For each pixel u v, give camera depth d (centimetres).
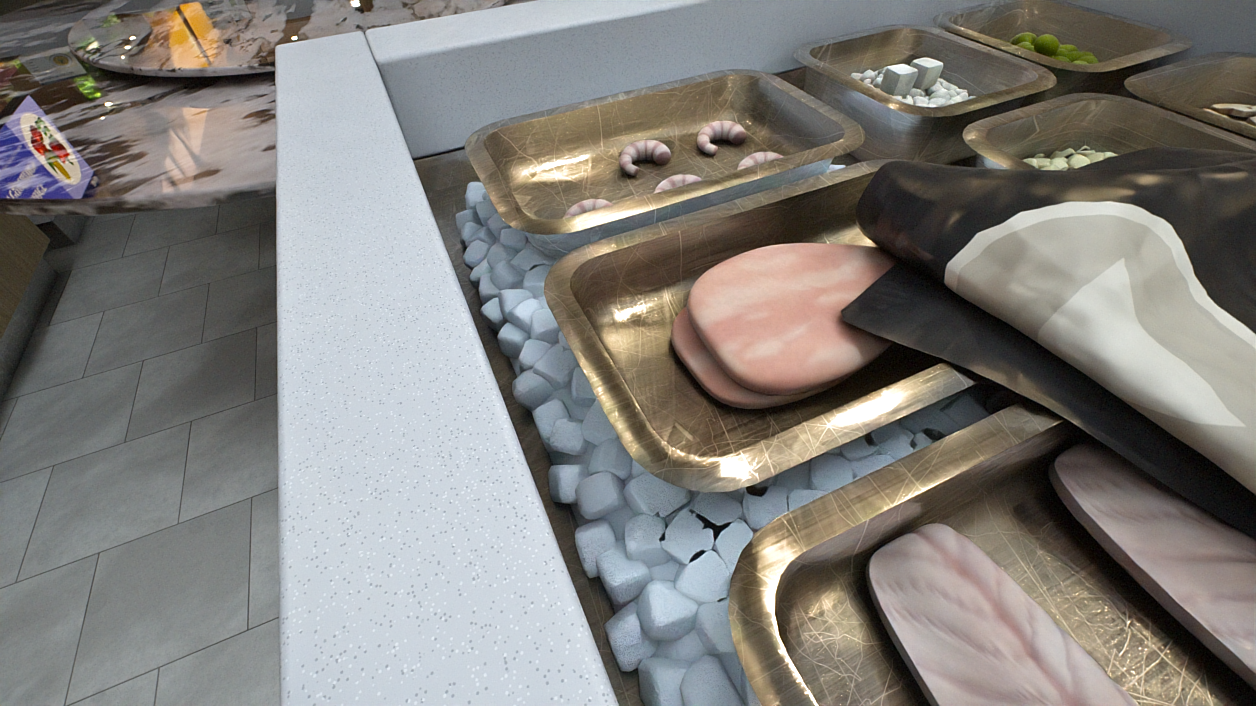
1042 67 43.0
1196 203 20.9
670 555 21.5
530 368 29.1
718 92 44.0
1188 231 20.9
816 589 19.3
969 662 16.6
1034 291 21.1
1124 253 20.2
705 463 19.4
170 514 114.9
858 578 19.7
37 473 123.4
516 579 13.0
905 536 19.4
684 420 25.1
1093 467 20.8
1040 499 21.7
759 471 19.1
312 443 15.9
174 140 69.2
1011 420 20.0
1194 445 18.0
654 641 20.4
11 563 109.0
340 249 22.5
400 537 13.8
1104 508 20.1
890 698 17.4
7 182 63.4
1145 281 20.2
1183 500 19.2
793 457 19.4
